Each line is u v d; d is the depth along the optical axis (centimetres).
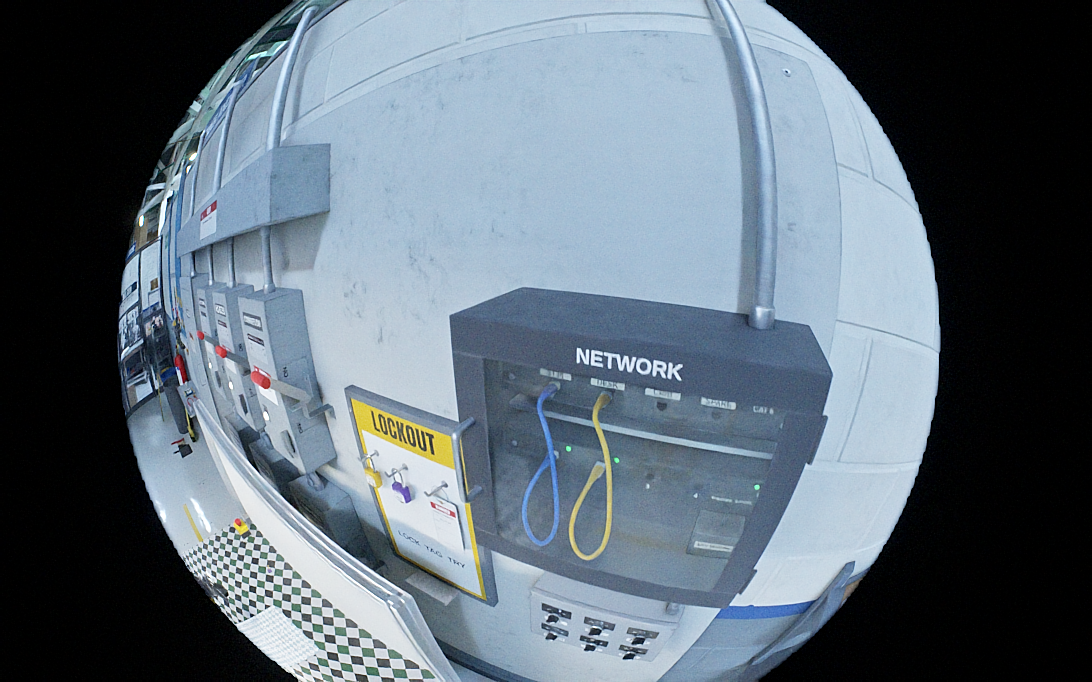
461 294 60.6
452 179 55.5
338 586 76.9
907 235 25.5
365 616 77.9
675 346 32.4
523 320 40.0
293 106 74.0
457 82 49.9
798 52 25.3
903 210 24.5
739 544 33.3
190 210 124.2
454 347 43.4
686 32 32.8
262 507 92.4
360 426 82.1
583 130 44.5
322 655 69.9
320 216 73.4
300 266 82.0
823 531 42.5
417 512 82.0
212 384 139.8
